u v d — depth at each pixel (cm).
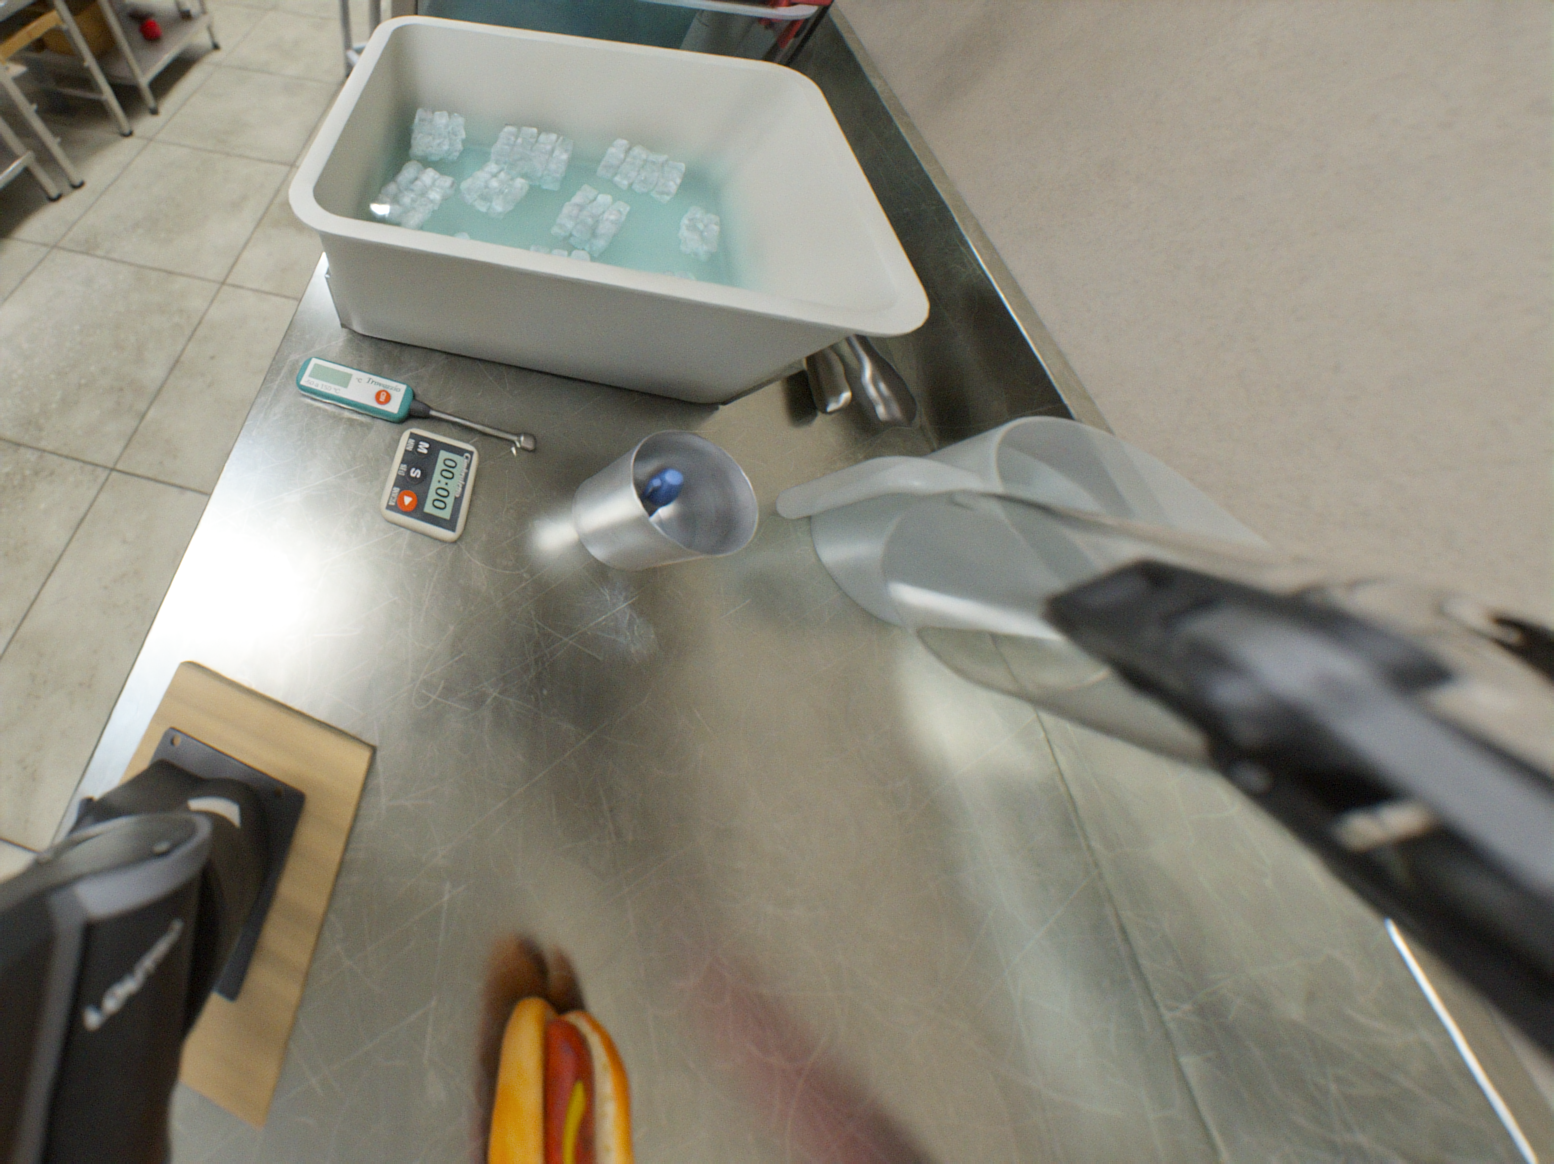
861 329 27.1
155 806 22.4
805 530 36.8
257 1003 22.6
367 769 27.5
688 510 33.4
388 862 26.2
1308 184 26.9
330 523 36.1
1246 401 27.4
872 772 28.9
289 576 34.0
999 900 26.1
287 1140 21.3
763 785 28.5
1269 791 9.0
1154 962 24.6
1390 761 6.9
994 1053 23.2
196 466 122.3
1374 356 23.9
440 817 27.3
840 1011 23.8
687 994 24.0
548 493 37.8
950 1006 24.0
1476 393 21.4
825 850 27.0
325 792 26.8
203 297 152.9
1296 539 24.9
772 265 40.2
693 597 34.0
